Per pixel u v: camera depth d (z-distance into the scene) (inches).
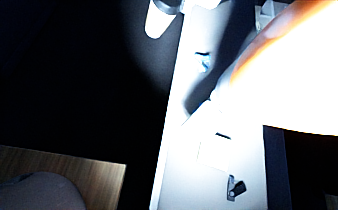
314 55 3.52
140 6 80.37
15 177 11.63
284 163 27.90
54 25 71.33
